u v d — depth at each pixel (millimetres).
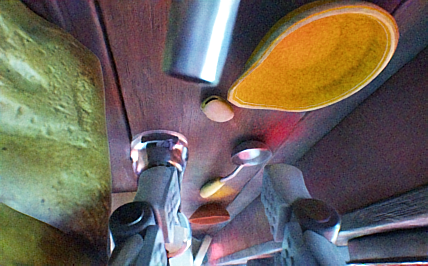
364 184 184
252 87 134
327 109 191
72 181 84
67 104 95
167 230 81
